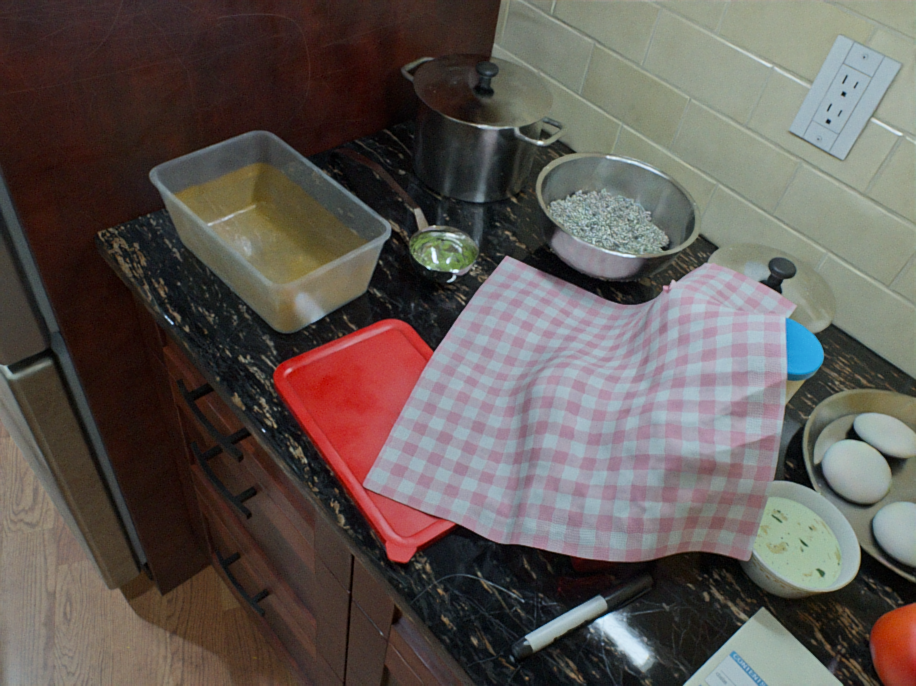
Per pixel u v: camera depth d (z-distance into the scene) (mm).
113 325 963
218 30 808
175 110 832
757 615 649
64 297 884
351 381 751
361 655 896
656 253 831
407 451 703
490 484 688
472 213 975
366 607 793
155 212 891
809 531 676
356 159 952
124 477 1170
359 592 787
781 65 833
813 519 685
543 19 1046
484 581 636
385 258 893
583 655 605
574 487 644
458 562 644
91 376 991
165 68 793
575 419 686
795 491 690
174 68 800
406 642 747
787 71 832
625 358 755
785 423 804
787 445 784
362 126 1051
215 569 1410
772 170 895
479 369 792
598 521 620
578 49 1024
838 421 813
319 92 959
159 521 1312
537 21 1055
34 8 671
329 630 959
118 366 1014
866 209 834
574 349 787
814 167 857
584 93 1050
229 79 855
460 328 830
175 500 1306
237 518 1107
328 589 874
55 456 1075
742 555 637
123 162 828
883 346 890
